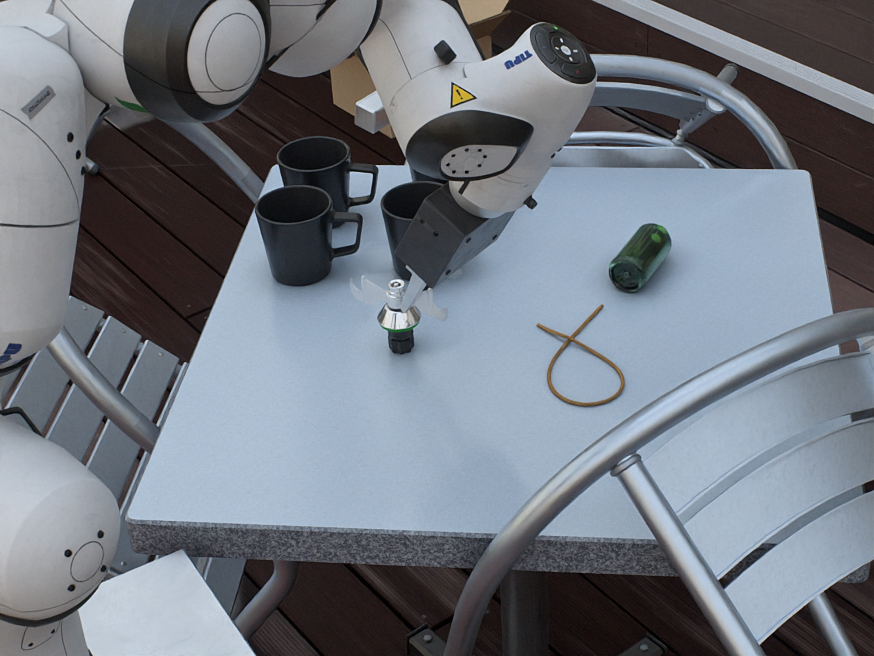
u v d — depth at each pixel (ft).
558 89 4.229
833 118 10.254
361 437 5.000
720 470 4.389
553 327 5.462
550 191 6.266
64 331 5.093
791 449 4.435
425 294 5.223
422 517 4.663
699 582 4.239
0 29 3.007
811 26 11.022
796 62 10.527
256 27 3.106
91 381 5.100
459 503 4.707
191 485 4.842
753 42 10.844
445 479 4.804
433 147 4.198
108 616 4.489
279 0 3.413
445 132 4.169
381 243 5.992
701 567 4.249
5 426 3.212
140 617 4.479
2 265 3.009
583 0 11.975
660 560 4.562
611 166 7.461
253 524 4.676
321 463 4.900
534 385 5.185
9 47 2.960
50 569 3.025
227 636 4.399
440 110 4.164
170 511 4.743
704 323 5.435
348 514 4.691
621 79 11.960
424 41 4.262
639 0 11.544
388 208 5.730
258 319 5.600
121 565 5.942
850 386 4.644
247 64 3.101
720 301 5.544
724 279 5.662
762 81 10.679
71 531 3.040
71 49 3.109
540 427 4.995
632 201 6.166
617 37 11.805
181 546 4.752
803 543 4.363
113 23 3.030
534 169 4.519
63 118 3.016
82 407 6.413
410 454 4.915
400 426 5.037
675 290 5.619
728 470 4.394
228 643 4.376
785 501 4.397
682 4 11.460
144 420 5.195
